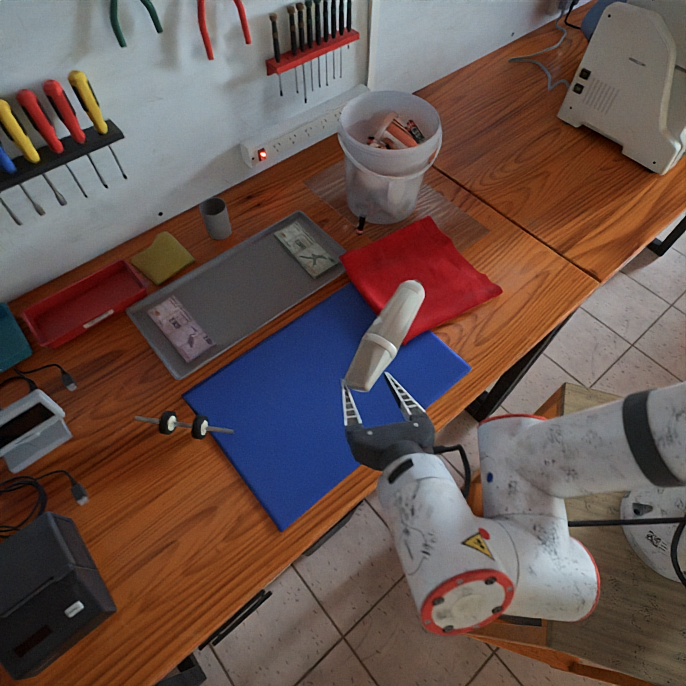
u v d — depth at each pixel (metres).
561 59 1.373
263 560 0.663
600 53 1.040
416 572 0.366
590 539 0.672
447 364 0.829
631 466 0.368
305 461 0.736
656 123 1.029
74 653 0.605
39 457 0.738
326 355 0.838
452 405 0.790
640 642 0.607
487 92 1.282
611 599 0.632
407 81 1.231
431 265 0.940
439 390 0.802
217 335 0.860
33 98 0.668
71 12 0.660
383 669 1.228
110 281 0.927
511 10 1.320
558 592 0.393
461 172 1.106
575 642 0.606
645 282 1.917
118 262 0.921
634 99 1.037
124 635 0.615
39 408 0.697
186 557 0.665
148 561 0.662
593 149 1.152
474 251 0.974
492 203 1.050
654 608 0.627
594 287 0.924
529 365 1.279
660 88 0.986
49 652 0.564
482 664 1.236
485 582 0.346
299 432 0.762
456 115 1.226
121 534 0.681
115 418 0.776
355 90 1.108
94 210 0.889
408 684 1.211
